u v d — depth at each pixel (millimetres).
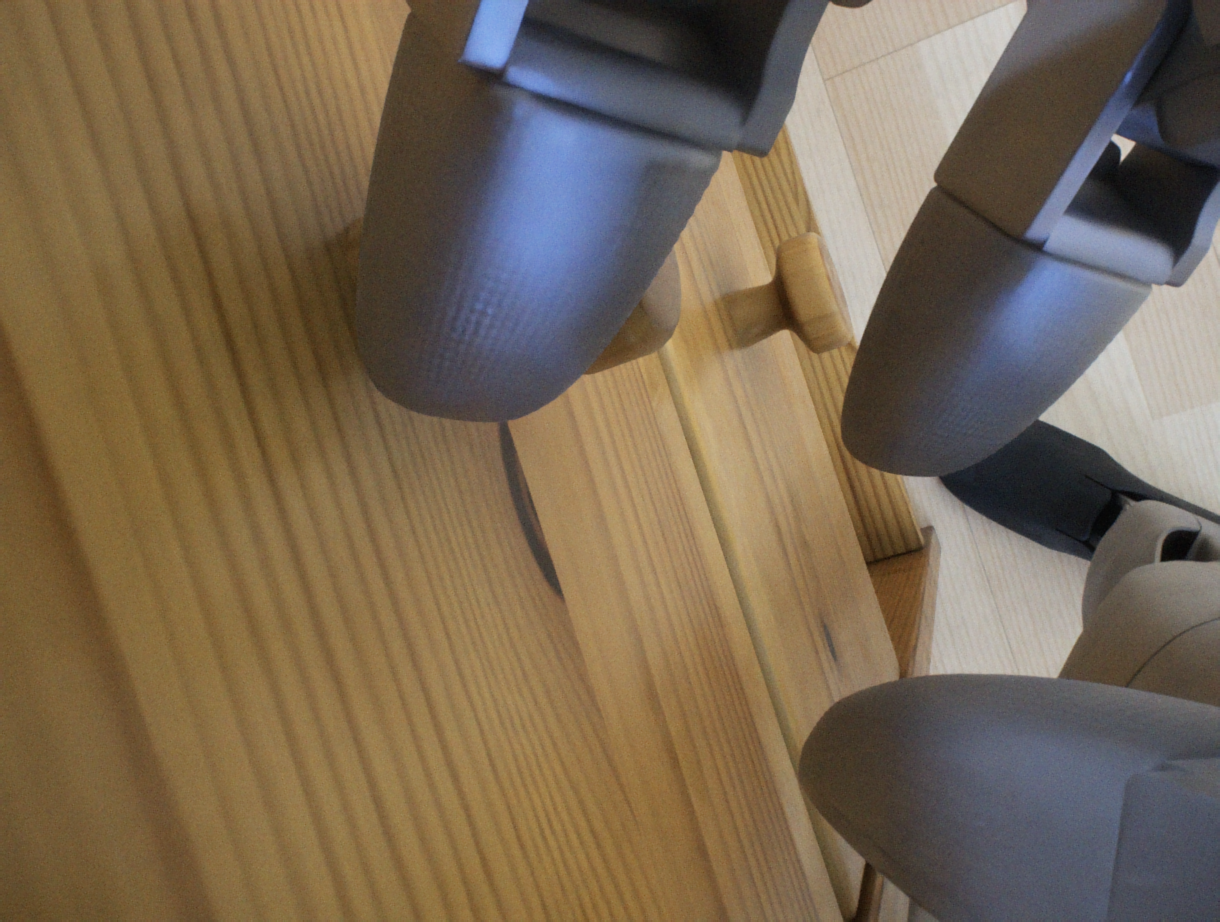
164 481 83
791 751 239
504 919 108
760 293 316
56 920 64
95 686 71
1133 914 58
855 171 766
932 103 748
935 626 777
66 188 83
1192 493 722
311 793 87
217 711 81
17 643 67
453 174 78
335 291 115
